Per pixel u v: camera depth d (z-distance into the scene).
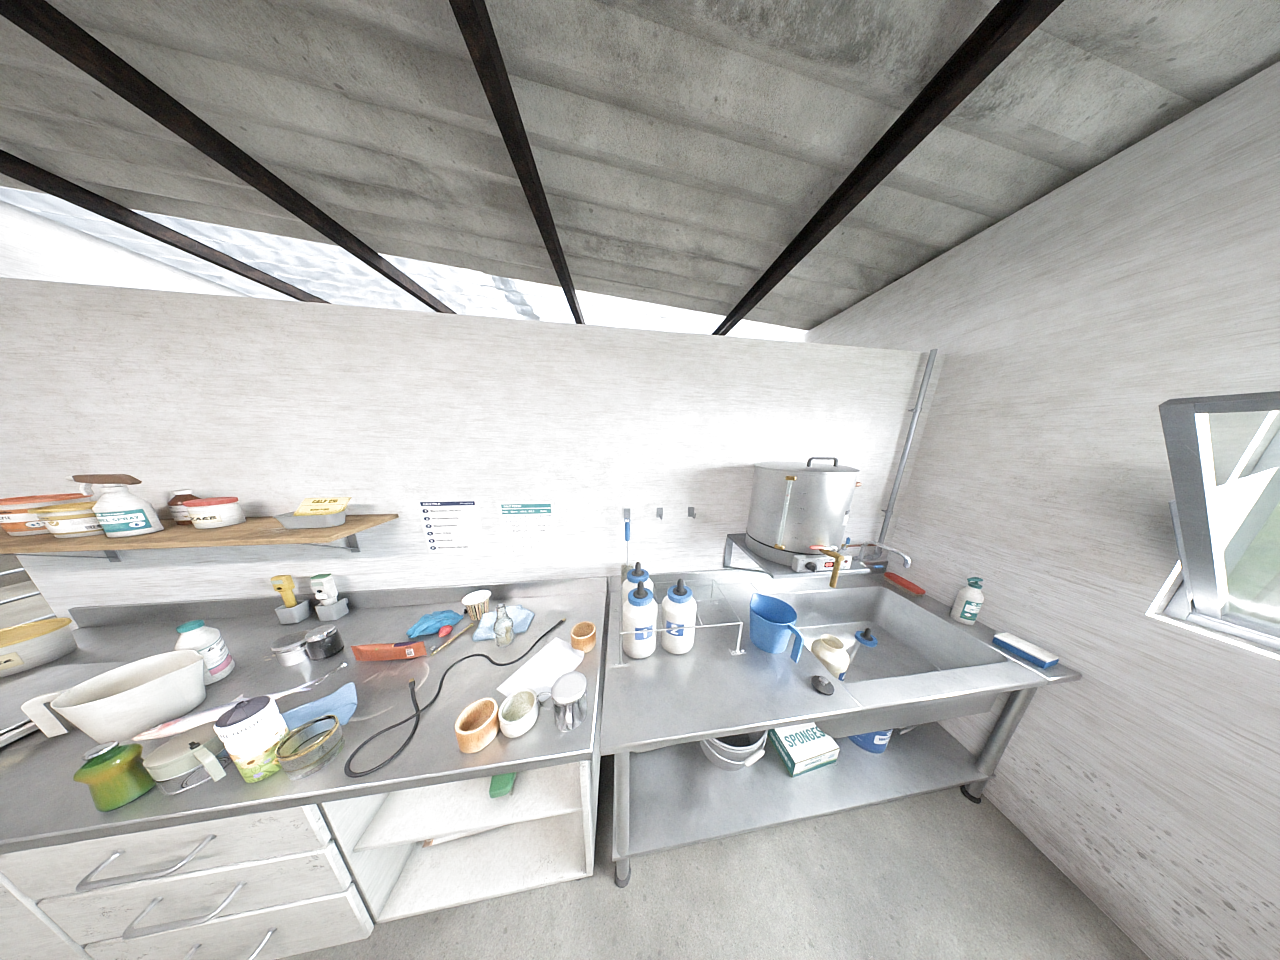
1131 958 0.684
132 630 0.880
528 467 0.982
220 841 0.509
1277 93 0.548
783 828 0.902
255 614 0.959
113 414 0.772
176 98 0.817
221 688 0.688
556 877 0.735
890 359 1.080
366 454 0.893
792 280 1.452
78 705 0.519
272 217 1.335
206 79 0.776
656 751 0.999
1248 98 0.573
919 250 1.173
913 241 1.122
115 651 0.796
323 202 1.173
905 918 0.736
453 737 0.586
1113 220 0.731
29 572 0.842
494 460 0.958
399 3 0.587
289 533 0.745
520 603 1.061
